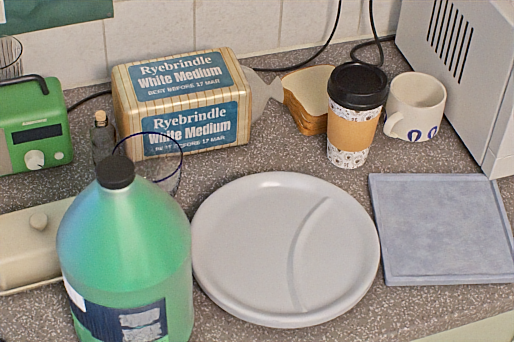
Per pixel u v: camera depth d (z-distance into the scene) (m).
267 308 1.040
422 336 1.077
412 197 1.203
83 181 1.206
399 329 1.048
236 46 1.408
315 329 1.044
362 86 1.155
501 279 1.097
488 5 1.123
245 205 1.162
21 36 1.253
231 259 1.094
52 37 1.274
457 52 1.239
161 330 0.924
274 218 1.148
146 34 1.330
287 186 1.185
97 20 1.279
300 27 1.422
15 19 1.217
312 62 1.424
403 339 1.064
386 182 1.222
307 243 1.119
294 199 1.174
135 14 1.295
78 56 1.316
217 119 1.205
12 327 1.021
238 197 1.168
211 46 1.391
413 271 1.107
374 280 1.102
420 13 1.331
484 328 1.205
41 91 1.169
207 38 1.376
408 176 1.223
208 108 1.185
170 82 1.189
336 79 1.163
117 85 1.186
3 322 1.026
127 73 1.200
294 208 1.162
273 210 1.158
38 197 1.179
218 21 1.358
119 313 0.877
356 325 1.050
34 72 1.310
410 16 1.369
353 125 1.172
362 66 1.184
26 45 1.268
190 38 1.365
